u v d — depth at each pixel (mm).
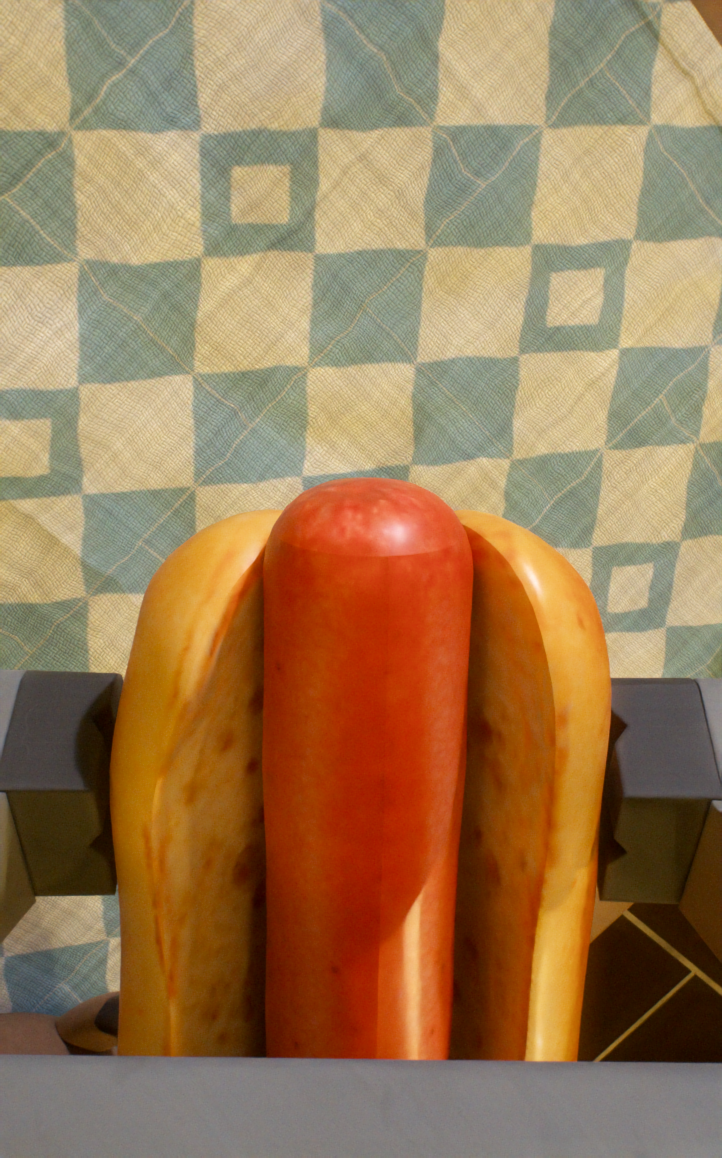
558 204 312
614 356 334
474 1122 94
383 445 326
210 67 277
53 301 286
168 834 127
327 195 295
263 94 280
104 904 361
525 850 125
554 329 326
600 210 316
